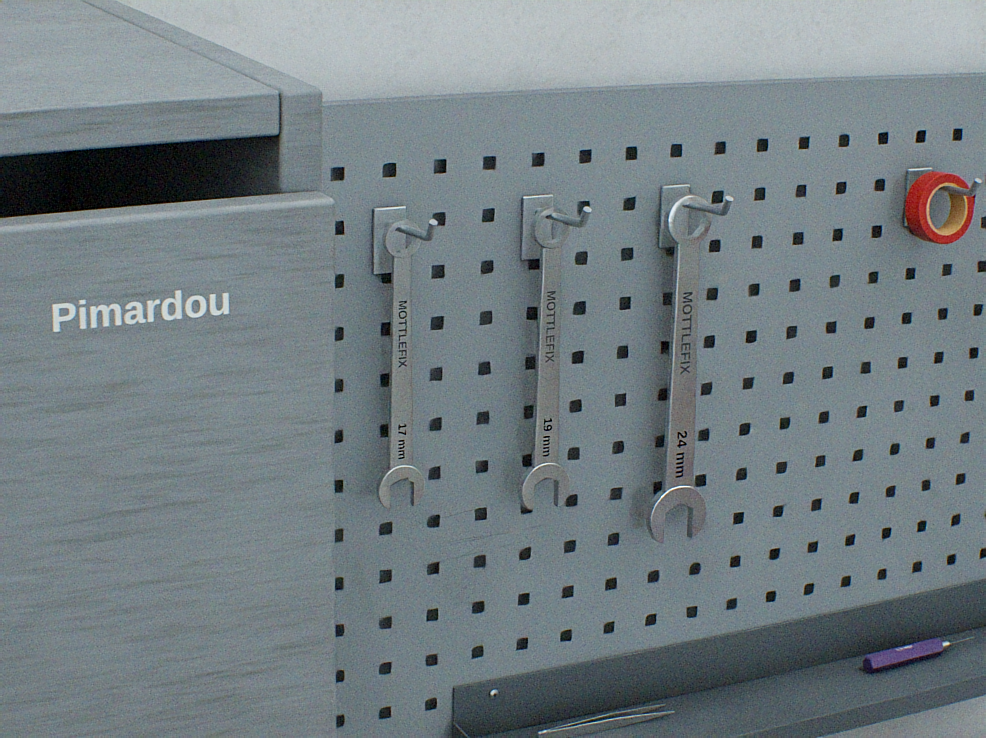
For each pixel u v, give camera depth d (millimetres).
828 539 1616
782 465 1594
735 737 1487
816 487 1594
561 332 1447
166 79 860
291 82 856
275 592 874
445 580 1463
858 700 1585
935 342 1607
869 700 1585
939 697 1574
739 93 1456
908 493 1641
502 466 1457
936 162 1556
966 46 1559
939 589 1687
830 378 1569
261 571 868
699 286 1489
